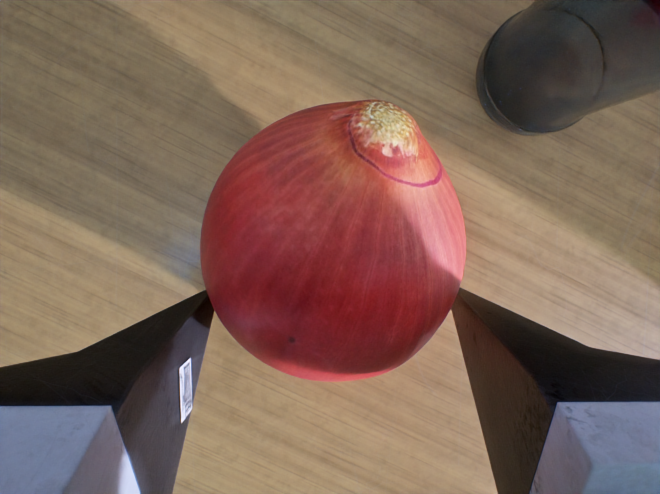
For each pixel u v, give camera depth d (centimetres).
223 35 15.6
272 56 15.7
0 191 16.0
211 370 16.7
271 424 16.9
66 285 16.3
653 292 16.7
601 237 16.5
